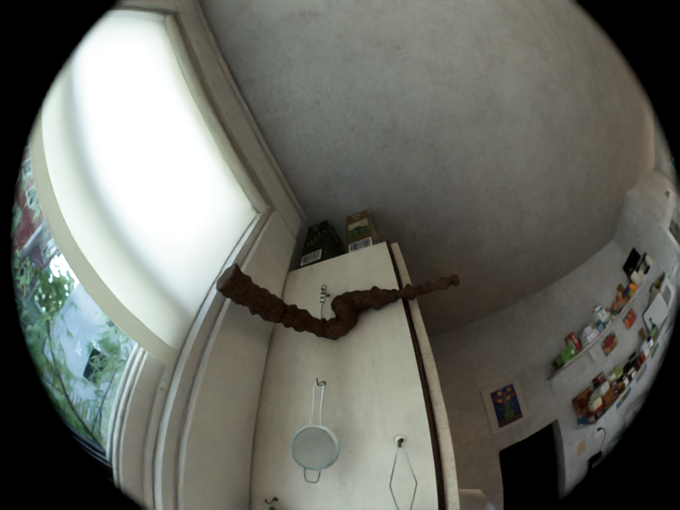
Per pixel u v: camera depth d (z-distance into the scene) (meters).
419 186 0.776
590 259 1.085
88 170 0.116
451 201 0.812
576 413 0.380
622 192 0.639
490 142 0.650
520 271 1.093
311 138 0.664
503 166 0.705
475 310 1.303
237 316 0.343
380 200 0.811
